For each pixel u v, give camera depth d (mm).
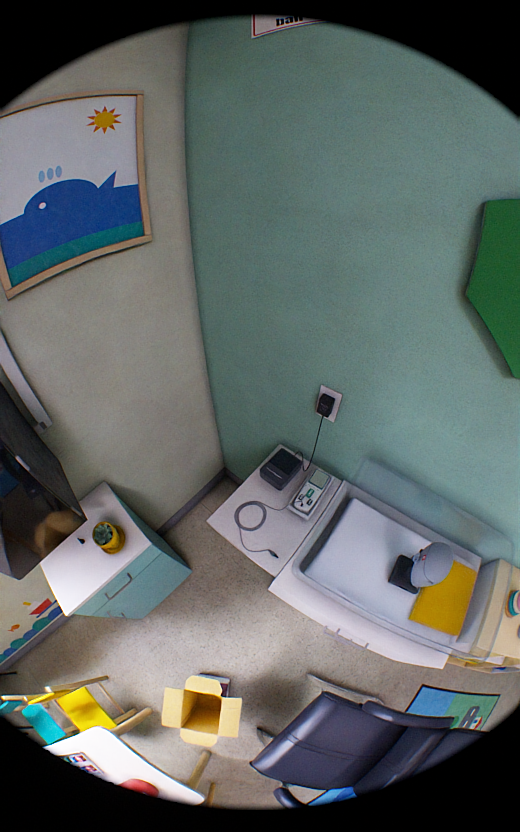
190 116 322
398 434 598
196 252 688
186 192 540
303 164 332
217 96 246
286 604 1062
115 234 463
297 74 138
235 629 957
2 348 346
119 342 661
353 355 569
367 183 293
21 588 528
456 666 511
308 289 542
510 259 187
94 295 521
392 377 526
